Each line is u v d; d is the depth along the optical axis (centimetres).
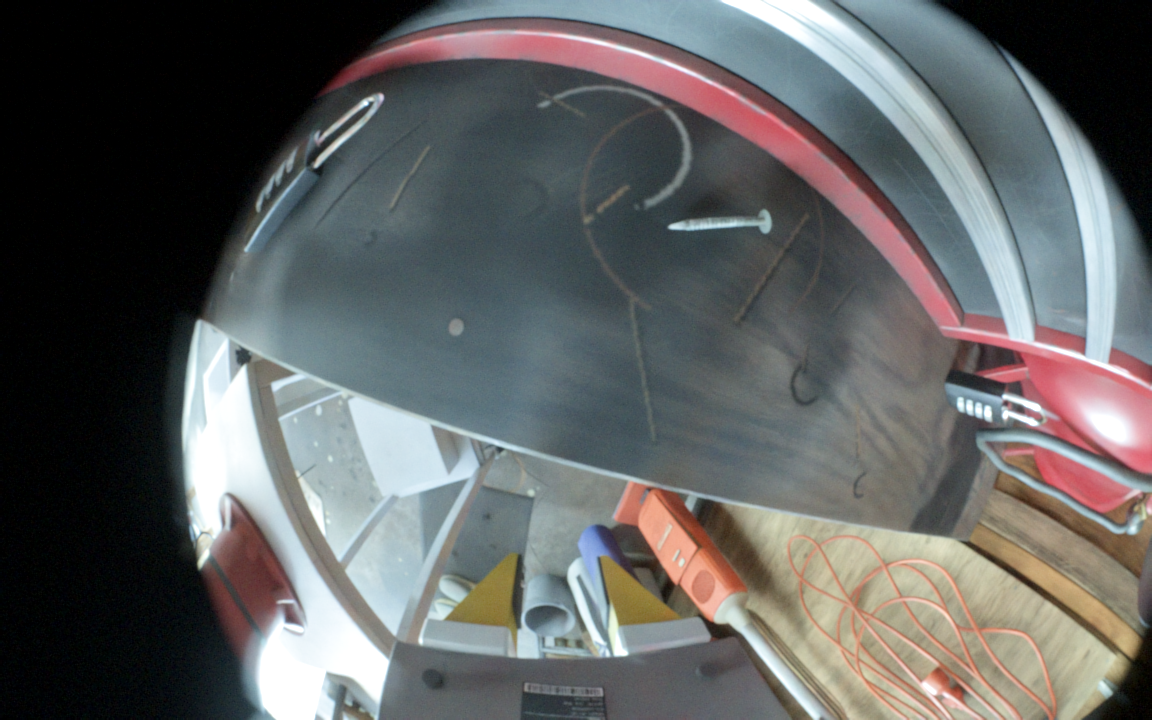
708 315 10.9
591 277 9.2
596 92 6.4
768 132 7.9
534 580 110.5
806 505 15.8
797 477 14.9
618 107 7.0
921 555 44.6
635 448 11.5
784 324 12.1
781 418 13.5
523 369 9.3
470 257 7.5
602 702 5.9
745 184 9.7
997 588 28.8
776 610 71.5
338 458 69.1
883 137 6.2
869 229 11.3
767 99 6.6
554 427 10.3
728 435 12.8
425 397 8.3
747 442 13.2
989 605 28.9
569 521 111.7
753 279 11.1
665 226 9.4
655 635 9.3
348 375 6.7
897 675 38.1
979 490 30.3
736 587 67.9
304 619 11.1
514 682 5.7
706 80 5.9
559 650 104.1
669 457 12.2
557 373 9.8
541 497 105.2
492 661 6.0
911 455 18.7
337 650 14.2
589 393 10.4
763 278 11.2
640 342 10.4
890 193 9.1
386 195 5.1
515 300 8.5
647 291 9.9
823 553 58.9
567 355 9.8
